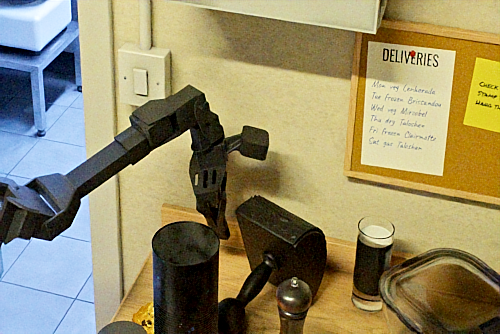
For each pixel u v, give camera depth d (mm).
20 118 4049
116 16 1503
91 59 1533
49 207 1271
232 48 1467
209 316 1263
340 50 1415
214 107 1522
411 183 1457
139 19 1471
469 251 1498
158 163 1602
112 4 1496
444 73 1367
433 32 1343
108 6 1482
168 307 1242
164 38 1494
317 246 1427
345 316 1459
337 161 1498
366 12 1243
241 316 1386
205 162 1433
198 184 1409
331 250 1553
